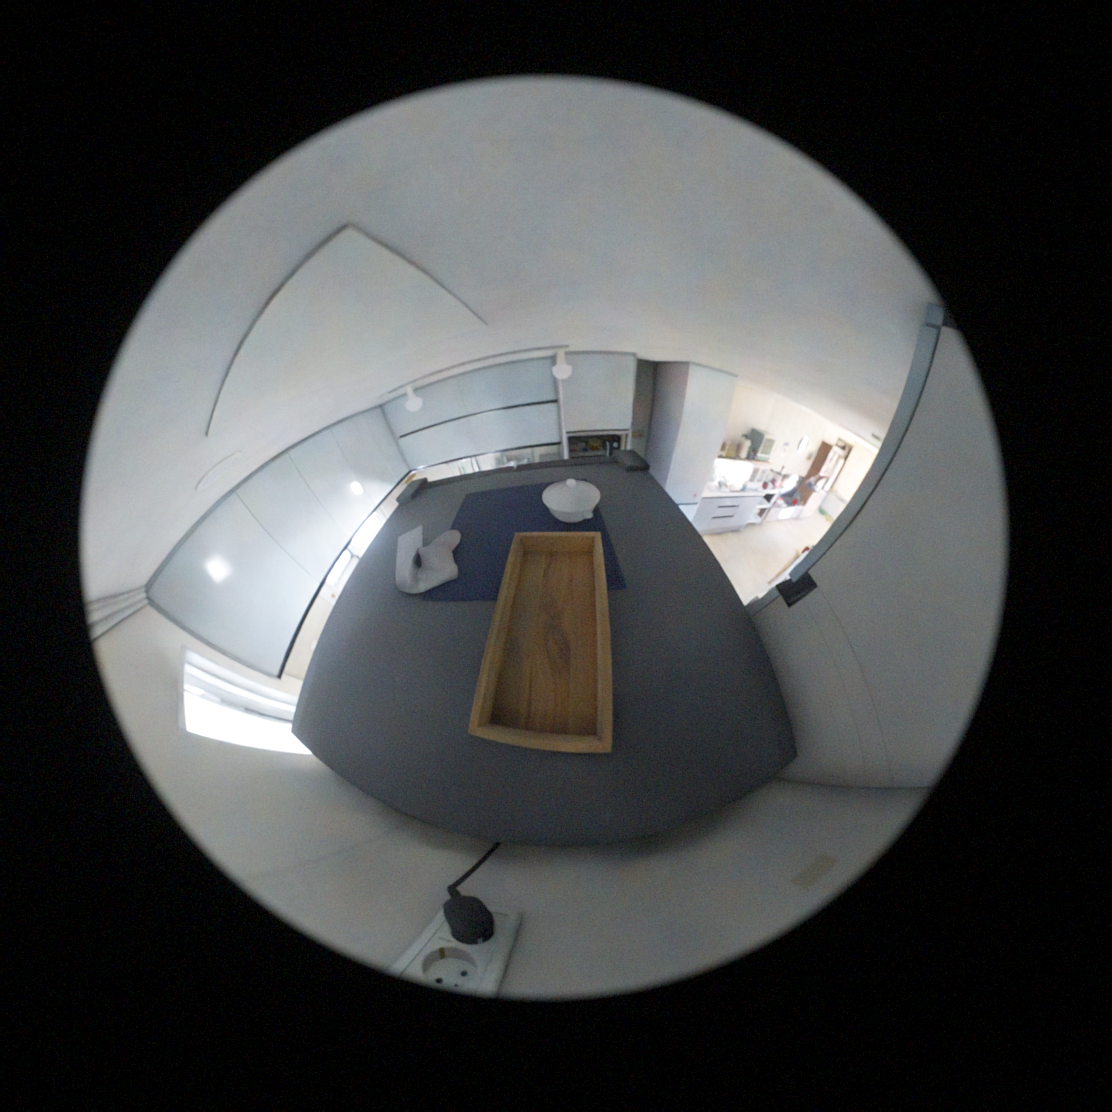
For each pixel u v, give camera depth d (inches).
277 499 21.13
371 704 7.35
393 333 7.88
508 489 22.46
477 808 3.97
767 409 57.75
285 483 22.88
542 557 14.17
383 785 3.87
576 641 9.77
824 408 20.08
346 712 6.55
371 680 8.49
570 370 34.78
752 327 6.15
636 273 4.81
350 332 4.90
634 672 8.45
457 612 12.14
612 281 6.13
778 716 4.01
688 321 10.27
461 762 5.73
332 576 48.24
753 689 5.77
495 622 9.39
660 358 45.38
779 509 89.12
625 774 4.89
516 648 9.81
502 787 4.90
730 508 86.40
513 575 12.13
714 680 6.99
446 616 11.96
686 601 10.67
